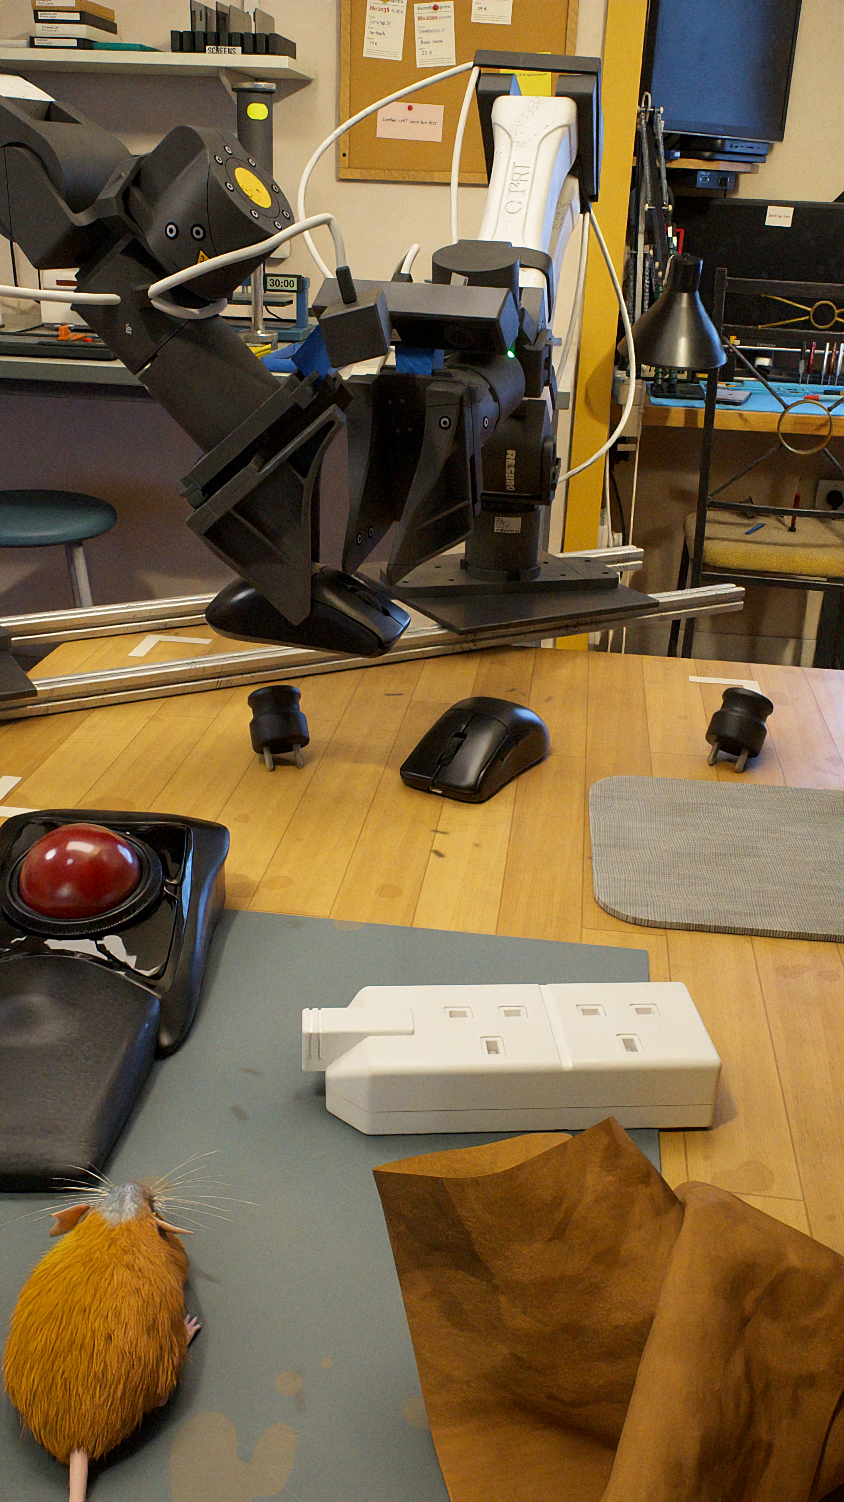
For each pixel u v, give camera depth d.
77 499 2.342
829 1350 0.358
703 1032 0.513
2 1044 0.506
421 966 0.608
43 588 2.817
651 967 0.618
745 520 2.903
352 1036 0.503
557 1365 0.355
